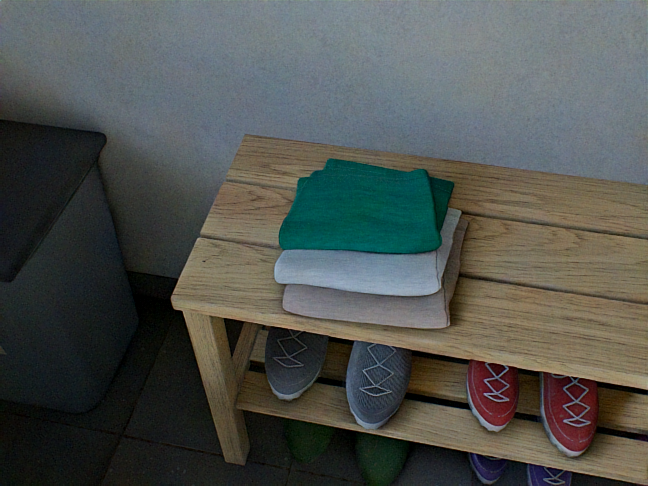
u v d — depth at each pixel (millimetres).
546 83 778
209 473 1054
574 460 861
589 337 676
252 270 739
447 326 686
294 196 822
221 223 790
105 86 921
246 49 828
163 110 933
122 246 1202
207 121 932
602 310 700
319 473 1055
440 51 775
